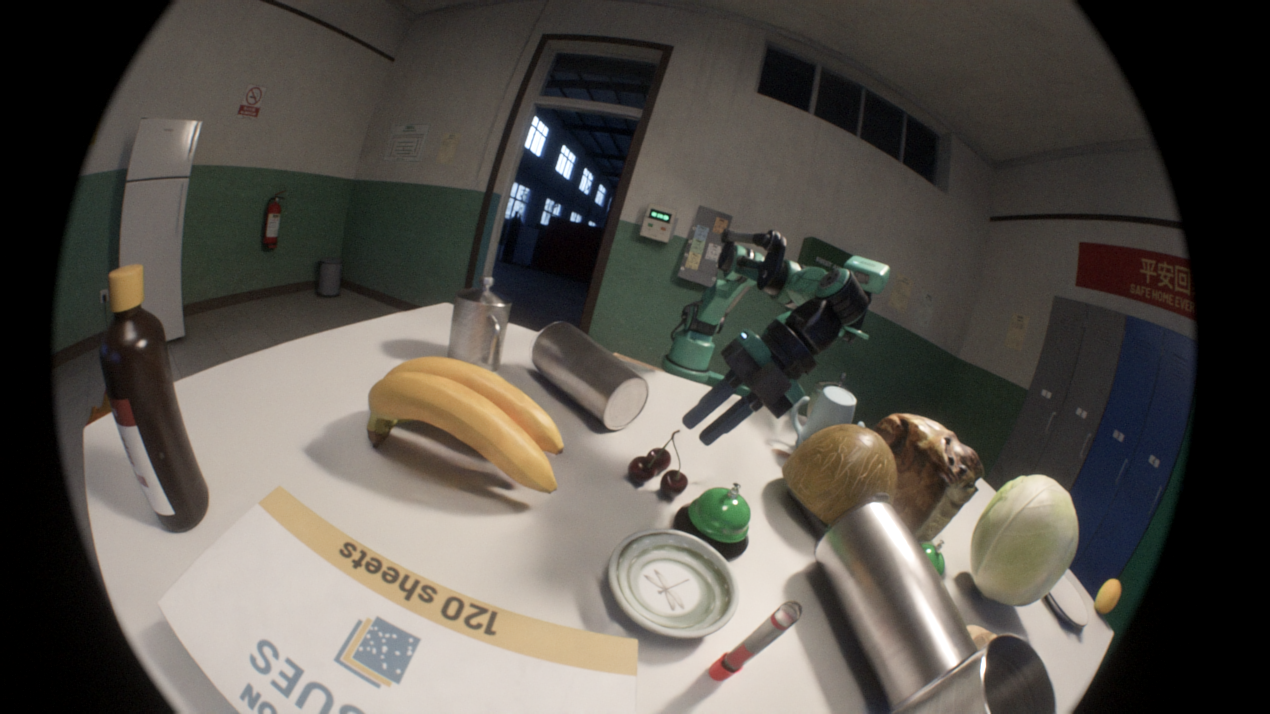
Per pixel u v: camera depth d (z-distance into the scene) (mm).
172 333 698
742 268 480
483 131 2220
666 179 2160
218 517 87
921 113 1636
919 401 2235
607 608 178
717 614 173
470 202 2389
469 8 1856
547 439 262
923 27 788
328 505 163
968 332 1968
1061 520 92
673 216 2119
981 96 936
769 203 2092
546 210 21568
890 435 388
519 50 1983
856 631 148
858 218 1994
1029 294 1231
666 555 226
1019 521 144
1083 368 537
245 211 1347
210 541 69
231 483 116
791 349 253
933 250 1911
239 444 148
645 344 2483
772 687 126
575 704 72
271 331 1478
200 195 817
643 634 163
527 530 225
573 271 8250
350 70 1665
